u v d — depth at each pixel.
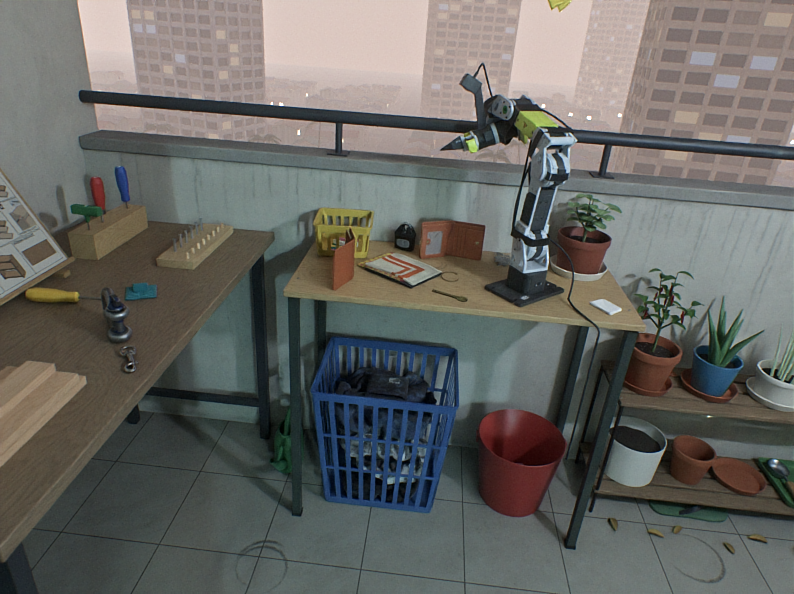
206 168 1.714
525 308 1.385
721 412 1.634
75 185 1.706
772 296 1.727
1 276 1.219
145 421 2.105
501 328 1.862
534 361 1.905
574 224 1.686
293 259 1.821
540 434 1.894
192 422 2.118
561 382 1.932
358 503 1.795
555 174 1.286
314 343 1.955
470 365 1.935
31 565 1.538
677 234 1.670
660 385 1.689
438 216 1.713
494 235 1.724
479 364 1.930
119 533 1.650
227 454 1.976
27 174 1.501
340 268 1.401
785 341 1.789
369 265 1.524
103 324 1.184
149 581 1.518
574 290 1.503
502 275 1.565
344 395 1.574
